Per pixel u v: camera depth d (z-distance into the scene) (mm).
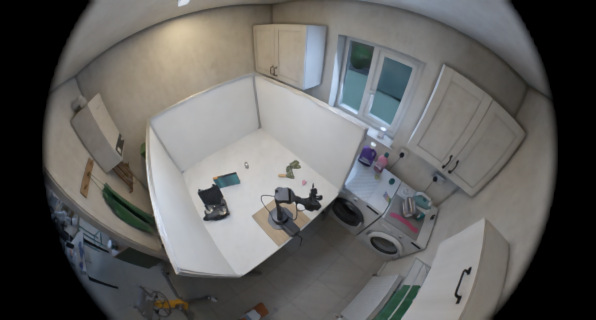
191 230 753
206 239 903
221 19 1314
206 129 1490
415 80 1144
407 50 941
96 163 609
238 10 1367
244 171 1565
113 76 699
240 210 1267
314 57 1495
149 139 782
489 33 196
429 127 891
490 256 163
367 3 903
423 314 212
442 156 884
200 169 1538
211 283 1278
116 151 820
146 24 617
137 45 766
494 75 426
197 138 1456
